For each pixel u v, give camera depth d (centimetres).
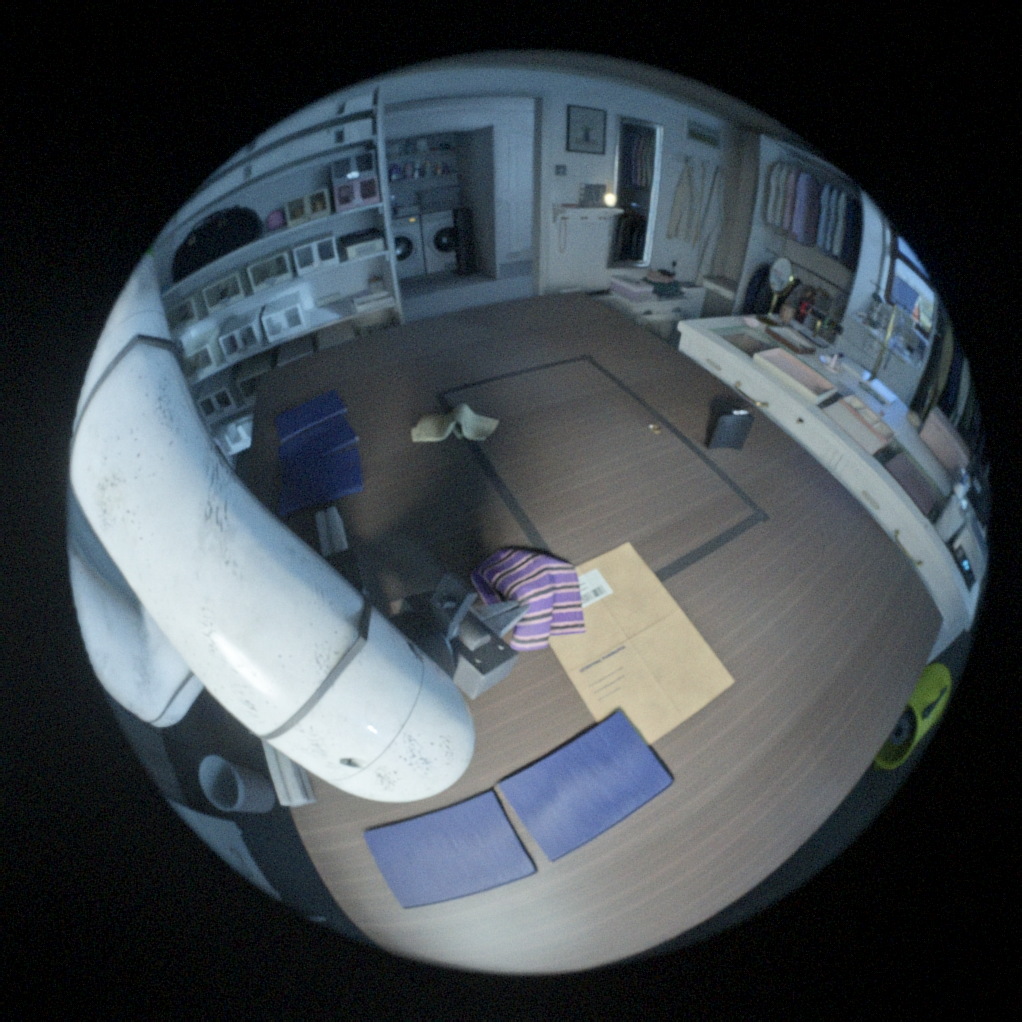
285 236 158.2
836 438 90.1
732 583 62.6
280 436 86.6
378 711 16.4
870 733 41.3
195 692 29.2
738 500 74.9
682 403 96.5
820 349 130.1
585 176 208.1
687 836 37.1
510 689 52.0
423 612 43.0
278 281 148.9
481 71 114.6
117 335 8.4
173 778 84.5
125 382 9.7
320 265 154.5
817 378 108.3
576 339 118.3
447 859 35.3
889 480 78.8
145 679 21.9
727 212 268.1
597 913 30.3
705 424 91.0
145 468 11.0
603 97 154.1
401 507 73.1
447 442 85.1
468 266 434.6
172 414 12.6
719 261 311.5
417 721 17.8
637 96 155.0
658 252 280.9
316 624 15.6
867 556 65.1
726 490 76.7
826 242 172.8
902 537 77.0
